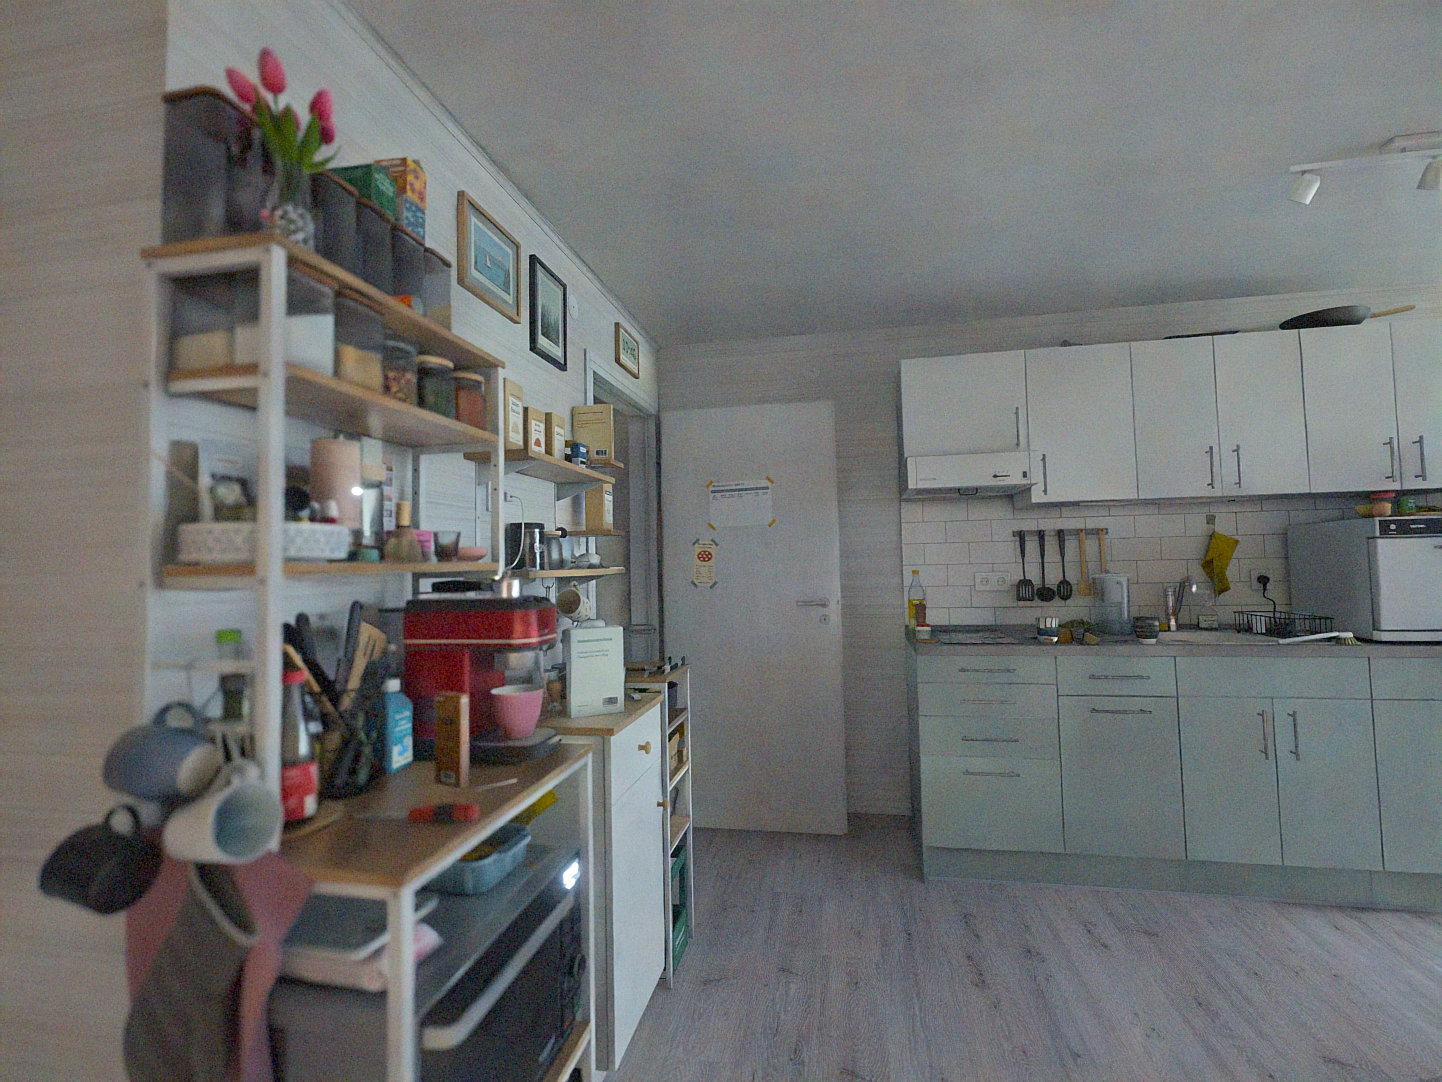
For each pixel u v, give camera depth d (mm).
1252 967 2052
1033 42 1490
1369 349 2620
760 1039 1789
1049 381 2837
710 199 2103
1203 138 1848
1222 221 2313
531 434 1877
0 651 1003
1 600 1007
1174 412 2741
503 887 1167
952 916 2383
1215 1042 1741
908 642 3015
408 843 902
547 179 1975
